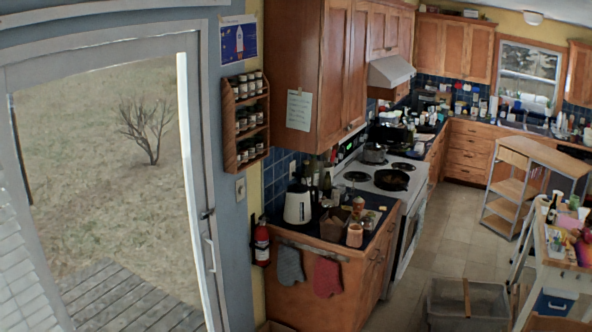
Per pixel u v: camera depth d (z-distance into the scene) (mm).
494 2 3652
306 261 2103
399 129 3308
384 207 2345
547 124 4367
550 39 4067
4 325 748
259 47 1790
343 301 2078
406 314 2676
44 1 786
